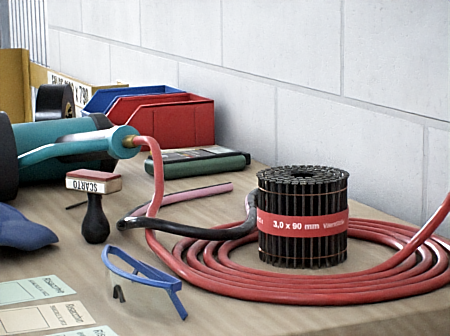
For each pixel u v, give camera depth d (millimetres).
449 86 1283
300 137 1635
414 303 1052
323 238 1178
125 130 1388
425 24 1316
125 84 2103
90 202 1267
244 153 1667
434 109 1315
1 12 3734
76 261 1205
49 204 1465
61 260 1209
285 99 1668
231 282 1088
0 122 1431
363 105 1463
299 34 1608
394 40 1380
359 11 1450
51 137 1553
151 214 1257
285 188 1167
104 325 1005
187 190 1472
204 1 1914
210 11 1895
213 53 1900
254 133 1779
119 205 1454
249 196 1433
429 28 1309
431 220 1127
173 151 1766
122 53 2339
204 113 1848
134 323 1009
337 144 1536
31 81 2796
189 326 999
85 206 1451
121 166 1702
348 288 1064
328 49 1534
